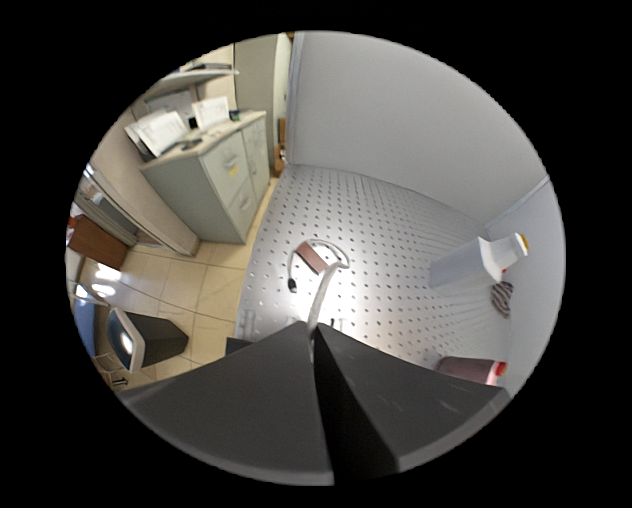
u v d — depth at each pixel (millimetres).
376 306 240
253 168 969
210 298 957
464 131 157
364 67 93
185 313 861
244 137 656
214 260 1091
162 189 506
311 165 394
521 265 257
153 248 1017
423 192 425
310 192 338
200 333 825
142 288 828
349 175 399
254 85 605
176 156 347
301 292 235
